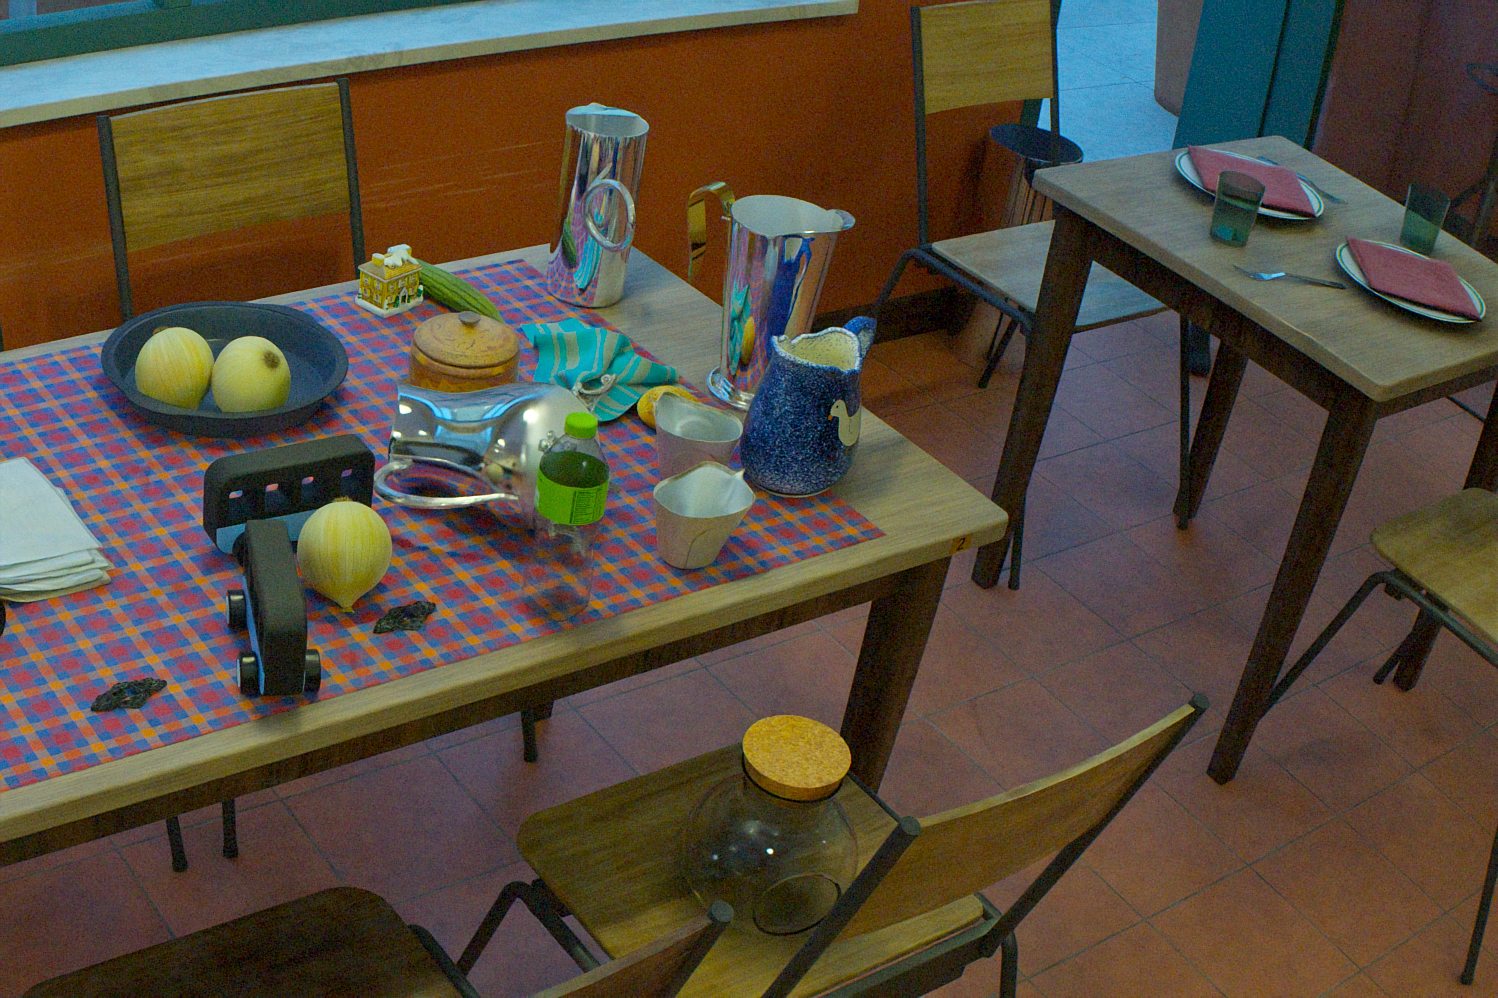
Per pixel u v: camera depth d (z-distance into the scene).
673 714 2.863
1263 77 3.993
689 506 1.877
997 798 1.440
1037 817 1.504
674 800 2.018
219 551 1.881
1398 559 2.379
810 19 3.269
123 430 2.066
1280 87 3.953
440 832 2.665
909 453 2.027
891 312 3.779
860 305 3.738
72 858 2.636
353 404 2.106
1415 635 2.781
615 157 2.170
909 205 3.638
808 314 2.024
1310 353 2.295
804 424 1.888
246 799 2.727
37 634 1.777
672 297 2.321
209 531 1.852
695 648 1.908
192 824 2.687
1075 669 2.936
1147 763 1.579
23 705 1.695
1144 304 2.987
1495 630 2.243
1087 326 2.920
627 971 1.321
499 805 2.708
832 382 1.871
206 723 1.672
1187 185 2.689
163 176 2.606
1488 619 2.263
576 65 3.131
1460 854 2.547
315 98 2.650
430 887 2.579
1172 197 2.646
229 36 2.993
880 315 3.771
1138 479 3.404
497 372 2.015
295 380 2.147
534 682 1.751
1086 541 3.233
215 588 1.832
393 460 1.909
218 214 2.658
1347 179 2.770
